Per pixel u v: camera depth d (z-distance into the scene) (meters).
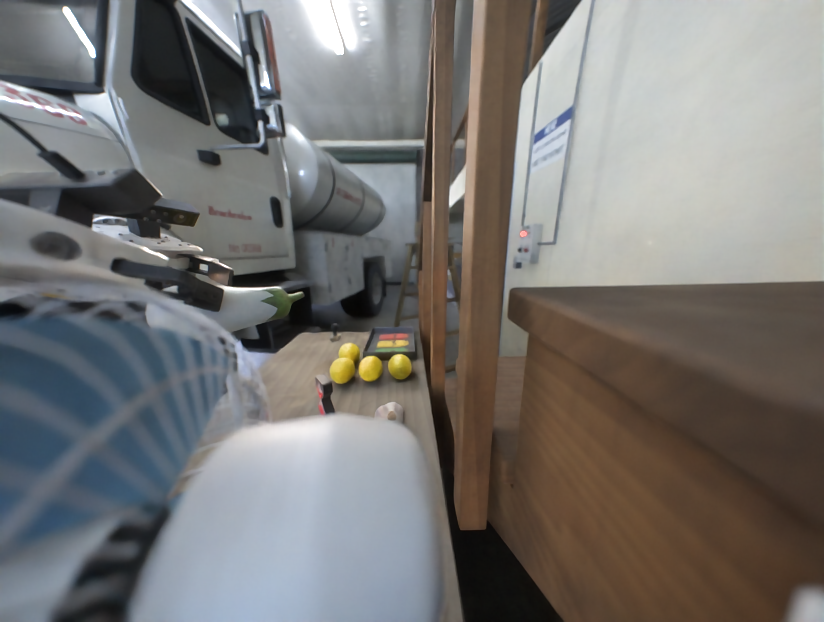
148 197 0.246
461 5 3.890
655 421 0.130
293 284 2.300
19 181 0.240
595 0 1.481
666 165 1.066
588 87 1.501
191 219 0.440
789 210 0.760
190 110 2.454
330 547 0.089
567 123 1.671
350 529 0.093
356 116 6.528
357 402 0.682
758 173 0.818
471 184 0.267
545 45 2.479
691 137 0.985
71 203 0.236
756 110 0.831
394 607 0.090
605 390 0.160
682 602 0.126
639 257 1.174
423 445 0.531
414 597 0.094
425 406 0.660
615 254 1.302
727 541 0.107
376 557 0.092
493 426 0.358
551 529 0.228
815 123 0.731
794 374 0.088
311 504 0.095
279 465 0.105
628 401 0.132
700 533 0.115
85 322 0.089
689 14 1.022
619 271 1.279
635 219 1.194
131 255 0.242
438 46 0.551
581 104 1.553
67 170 0.229
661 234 1.080
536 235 1.981
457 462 0.371
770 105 0.805
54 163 0.225
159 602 0.079
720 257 0.895
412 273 8.947
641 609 0.146
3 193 0.241
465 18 4.079
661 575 0.134
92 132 1.225
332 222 3.822
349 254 3.535
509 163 0.251
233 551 0.085
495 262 0.275
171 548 0.085
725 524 0.107
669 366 0.111
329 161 3.106
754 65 0.844
